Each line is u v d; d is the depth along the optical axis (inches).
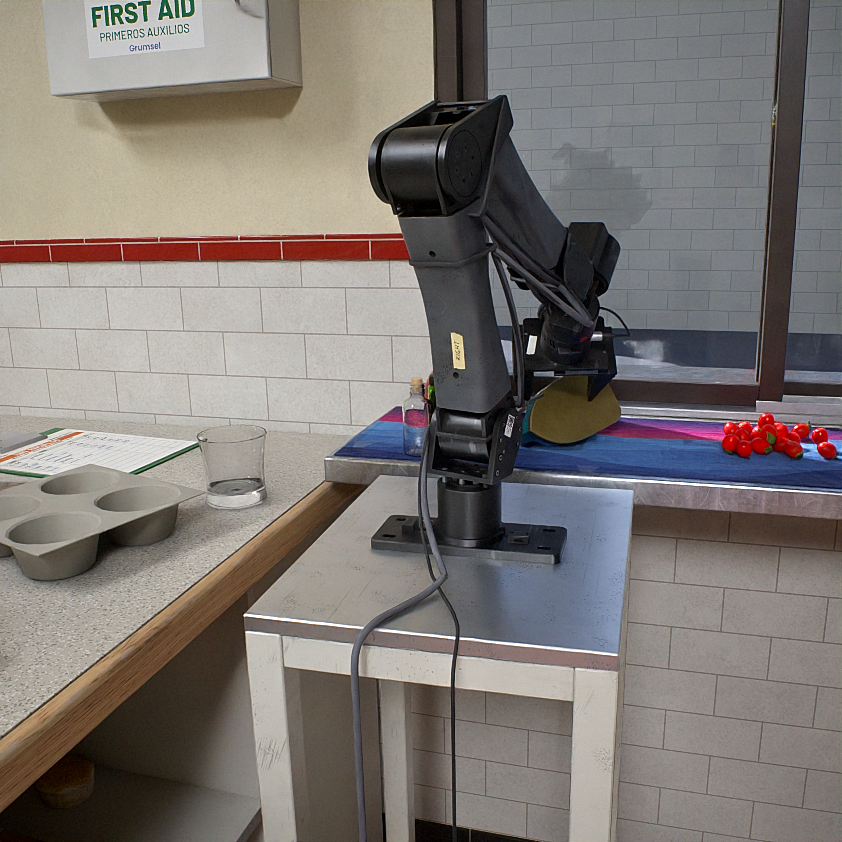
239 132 54.82
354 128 52.62
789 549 51.36
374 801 62.17
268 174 54.96
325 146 53.43
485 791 61.89
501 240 30.76
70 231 60.24
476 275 30.44
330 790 53.74
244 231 56.42
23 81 58.39
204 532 40.95
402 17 50.15
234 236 56.40
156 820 43.42
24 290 62.62
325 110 52.86
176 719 45.31
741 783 56.01
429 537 31.63
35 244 60.99
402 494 40.83
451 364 32.35
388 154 28.69
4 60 58.41
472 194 29.16
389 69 51.12
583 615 28.74
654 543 53.69
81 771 44.95
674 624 54.63
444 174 27.69
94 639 31.05
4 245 61.78
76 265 60.79
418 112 30.70
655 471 41.80
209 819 43.46
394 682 45.14
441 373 32.75
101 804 44.62
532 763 60.18
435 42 50.46
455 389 32.64
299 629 28.95
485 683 27.75
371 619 28.84
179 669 44.37
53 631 31.67
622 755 58.00
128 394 62.21
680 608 54.25
